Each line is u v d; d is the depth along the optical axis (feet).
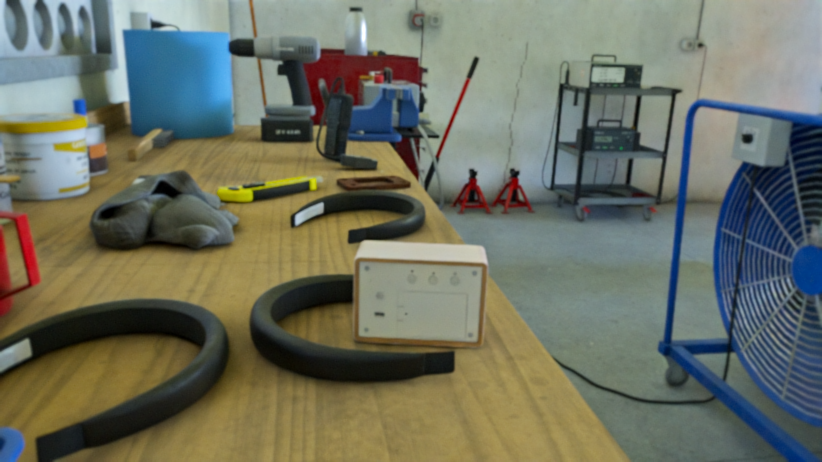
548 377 1.475
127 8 5.911
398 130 6.912
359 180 3.460
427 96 14.219
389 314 1.589
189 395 1.281
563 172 15.218
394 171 3.829
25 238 1.636
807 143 5.867
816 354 6.306
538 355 1.579
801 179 6.345
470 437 1.238
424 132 6.530
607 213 14.556
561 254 11.522
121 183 3.290
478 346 1.597
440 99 14.281
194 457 1.153
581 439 1.243
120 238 2.235
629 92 13.045
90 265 2.102
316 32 13.485
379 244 1.641
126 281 1.973
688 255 11.696
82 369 1.445
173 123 4.769
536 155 14.995
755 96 15.376
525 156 14.963
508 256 11.318
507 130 14.716
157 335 1.622
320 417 1.289
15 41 4.043
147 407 1.206
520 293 9.619
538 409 1.342
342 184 3.321
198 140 4.767
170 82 4.683
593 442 1.235
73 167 2.958
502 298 1.933
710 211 15.047
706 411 6.591
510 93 14.475
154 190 2.551
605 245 12.142
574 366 7.444
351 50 8.153
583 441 1.237
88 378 1.408
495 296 1.947
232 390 1.378
